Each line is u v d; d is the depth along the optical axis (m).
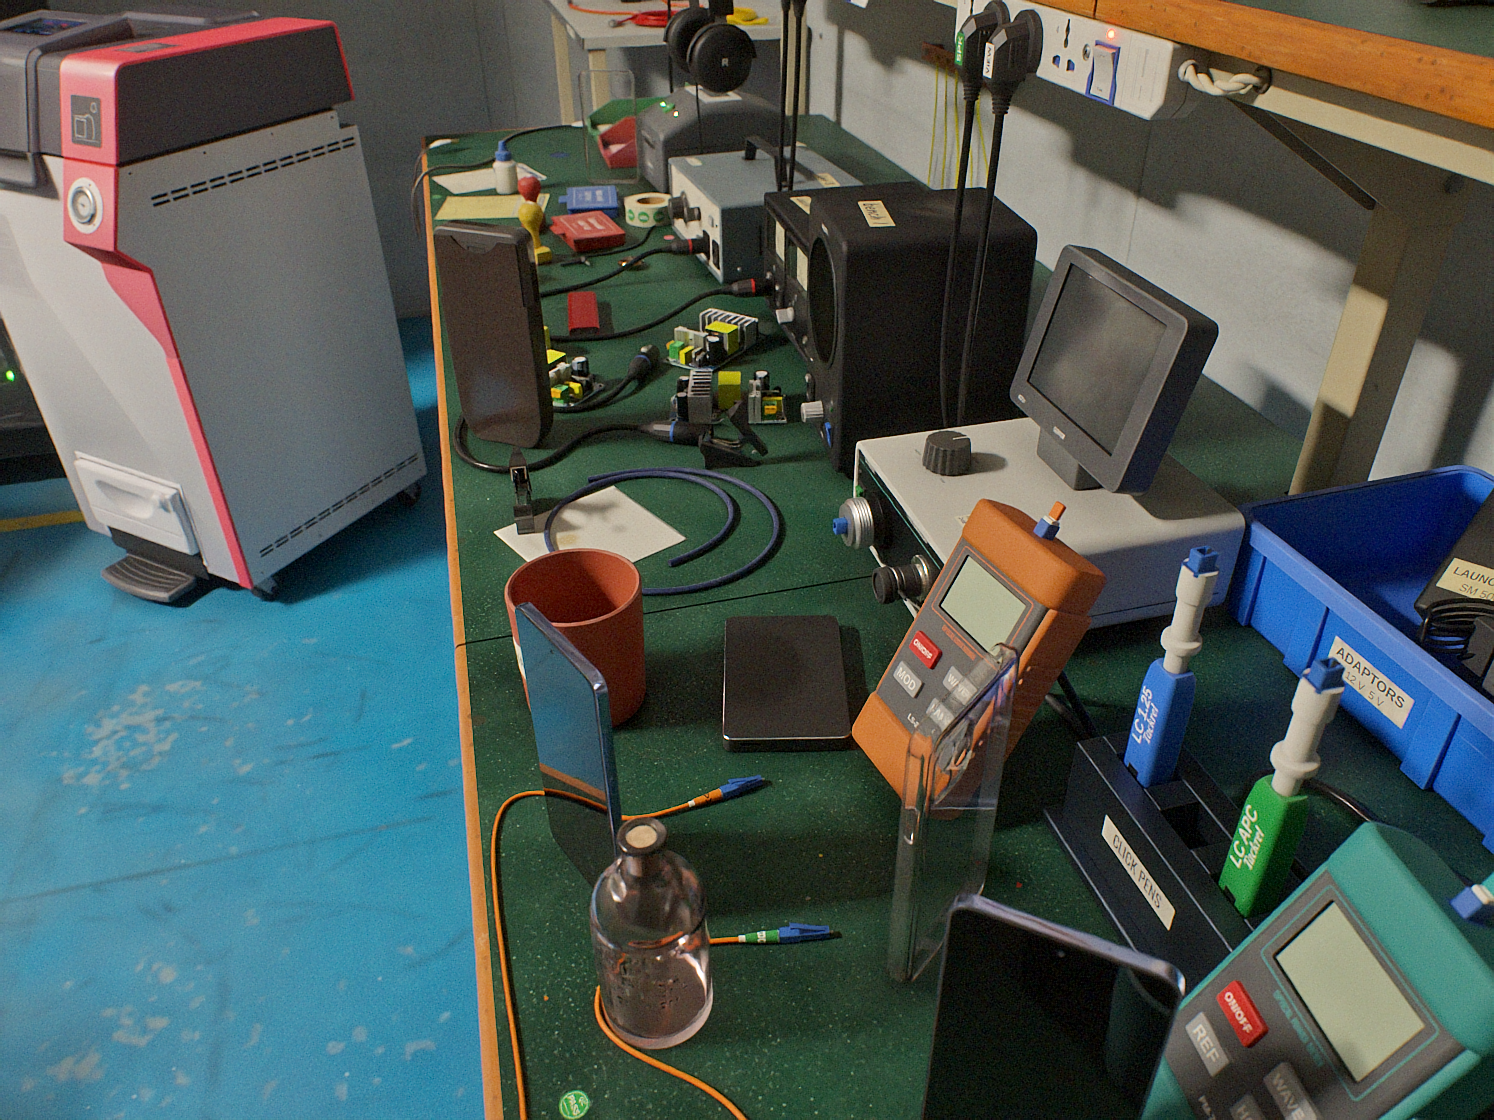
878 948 0.537
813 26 2.181
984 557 0.580
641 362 1.080
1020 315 0.853
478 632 0.750
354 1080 1.221
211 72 1.609
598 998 0.513
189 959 1.354
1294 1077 0.390
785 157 1.282
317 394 1.935
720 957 0.533
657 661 0.722
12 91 1.560
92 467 1.929
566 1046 0.495
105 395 1.820
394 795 1.579
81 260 1.662
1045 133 1.395
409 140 2.864
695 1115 0.468
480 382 0.948
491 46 2.796
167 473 1.852
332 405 1.972
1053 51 0.670
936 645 0.597
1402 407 0.914
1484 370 0.834
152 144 1.557
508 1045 0.496
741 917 0.553
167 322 1.644
